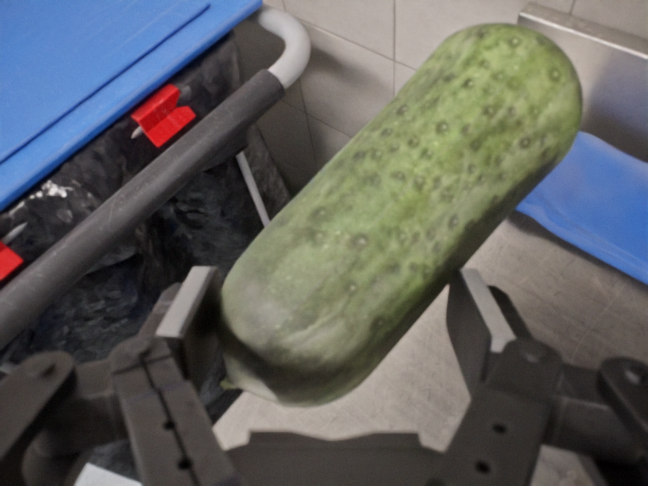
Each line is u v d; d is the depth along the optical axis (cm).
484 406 8.5
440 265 13.9
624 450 10.1
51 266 33.6
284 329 12.4
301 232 13.3
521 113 13.8
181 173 37.6
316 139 86.2
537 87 13.8
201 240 63.4
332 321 12.6
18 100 39.5
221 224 59.9
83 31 43.3
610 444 10.2
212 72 42.5
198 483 7.2
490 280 40.3
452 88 14.2
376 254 12.9
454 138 13.5
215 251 66.1
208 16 43.1
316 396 13.5
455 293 14.2
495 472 7.3
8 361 44.1
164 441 7.9
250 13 44.0
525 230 42.3
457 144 13.5
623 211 40.5
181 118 42.5
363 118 72.2
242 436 36.4
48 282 33.5
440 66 14.8
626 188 40.9
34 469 10.3
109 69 40.1
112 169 40.0
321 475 8.0
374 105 68.2
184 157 37.5
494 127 13.7
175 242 61.3
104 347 56.3
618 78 40.0
